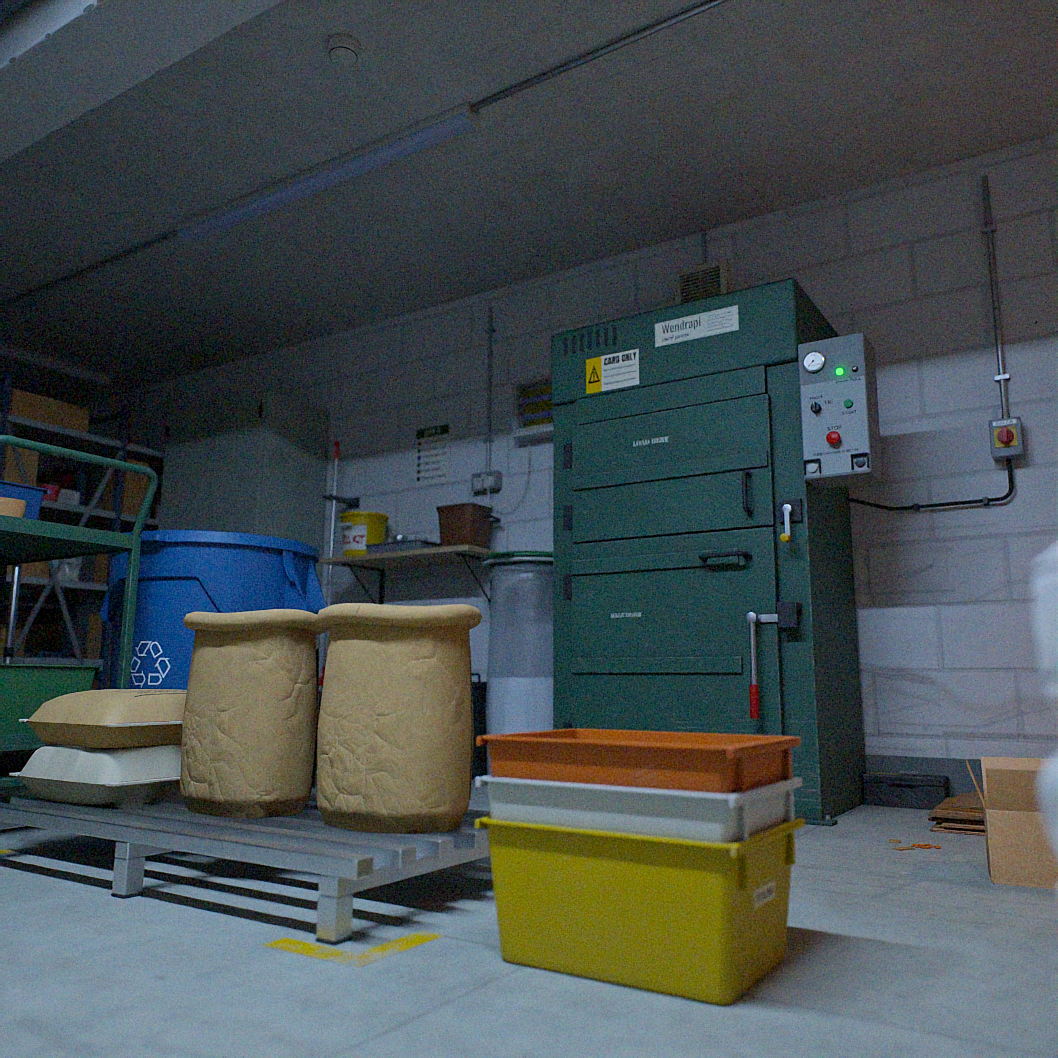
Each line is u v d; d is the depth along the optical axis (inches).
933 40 105.99
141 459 200.08
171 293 176.58
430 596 171.05
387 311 184.46
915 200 132.49
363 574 181.25
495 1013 43.39
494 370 170.66
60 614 237.97
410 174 134.68
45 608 238.32
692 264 150.97
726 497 114.53
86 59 97.46
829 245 138.59
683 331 121.73
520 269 165.34
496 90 115.46
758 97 116.49
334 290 174.74
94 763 76.68
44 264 164.63
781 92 115.48
